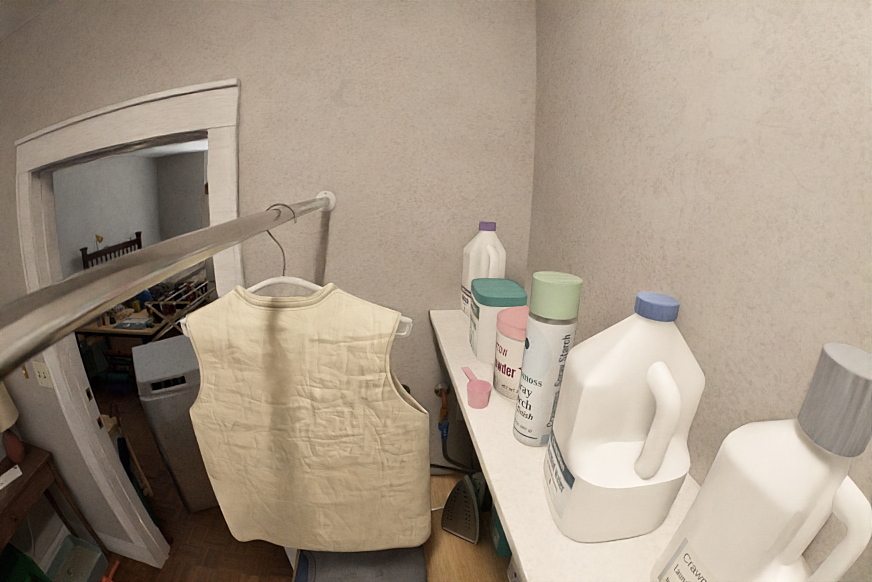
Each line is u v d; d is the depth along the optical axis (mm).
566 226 796
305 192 899
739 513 170
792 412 249
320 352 533
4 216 700
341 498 619
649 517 300
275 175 874
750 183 311
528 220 1007
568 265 793
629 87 516
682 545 220
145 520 1243
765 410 287
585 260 718
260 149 848
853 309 185
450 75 867
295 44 781
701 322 405
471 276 912
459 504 887
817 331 228
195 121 792
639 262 543
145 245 5869
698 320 411
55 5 519
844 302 196
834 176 196
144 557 1202
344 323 533
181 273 4857
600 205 652
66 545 983
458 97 887
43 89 624
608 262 635
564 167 788
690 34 350
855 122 155
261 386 535
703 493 218
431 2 798
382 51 824
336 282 978
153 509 1615
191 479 1647
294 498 606
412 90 866
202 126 801
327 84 829
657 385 285
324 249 948
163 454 1530
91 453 1007
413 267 998
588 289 709
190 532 1551
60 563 862
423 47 835
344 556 799
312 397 551
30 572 583
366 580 729
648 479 290
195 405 539
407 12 799
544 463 411
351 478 607
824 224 216
